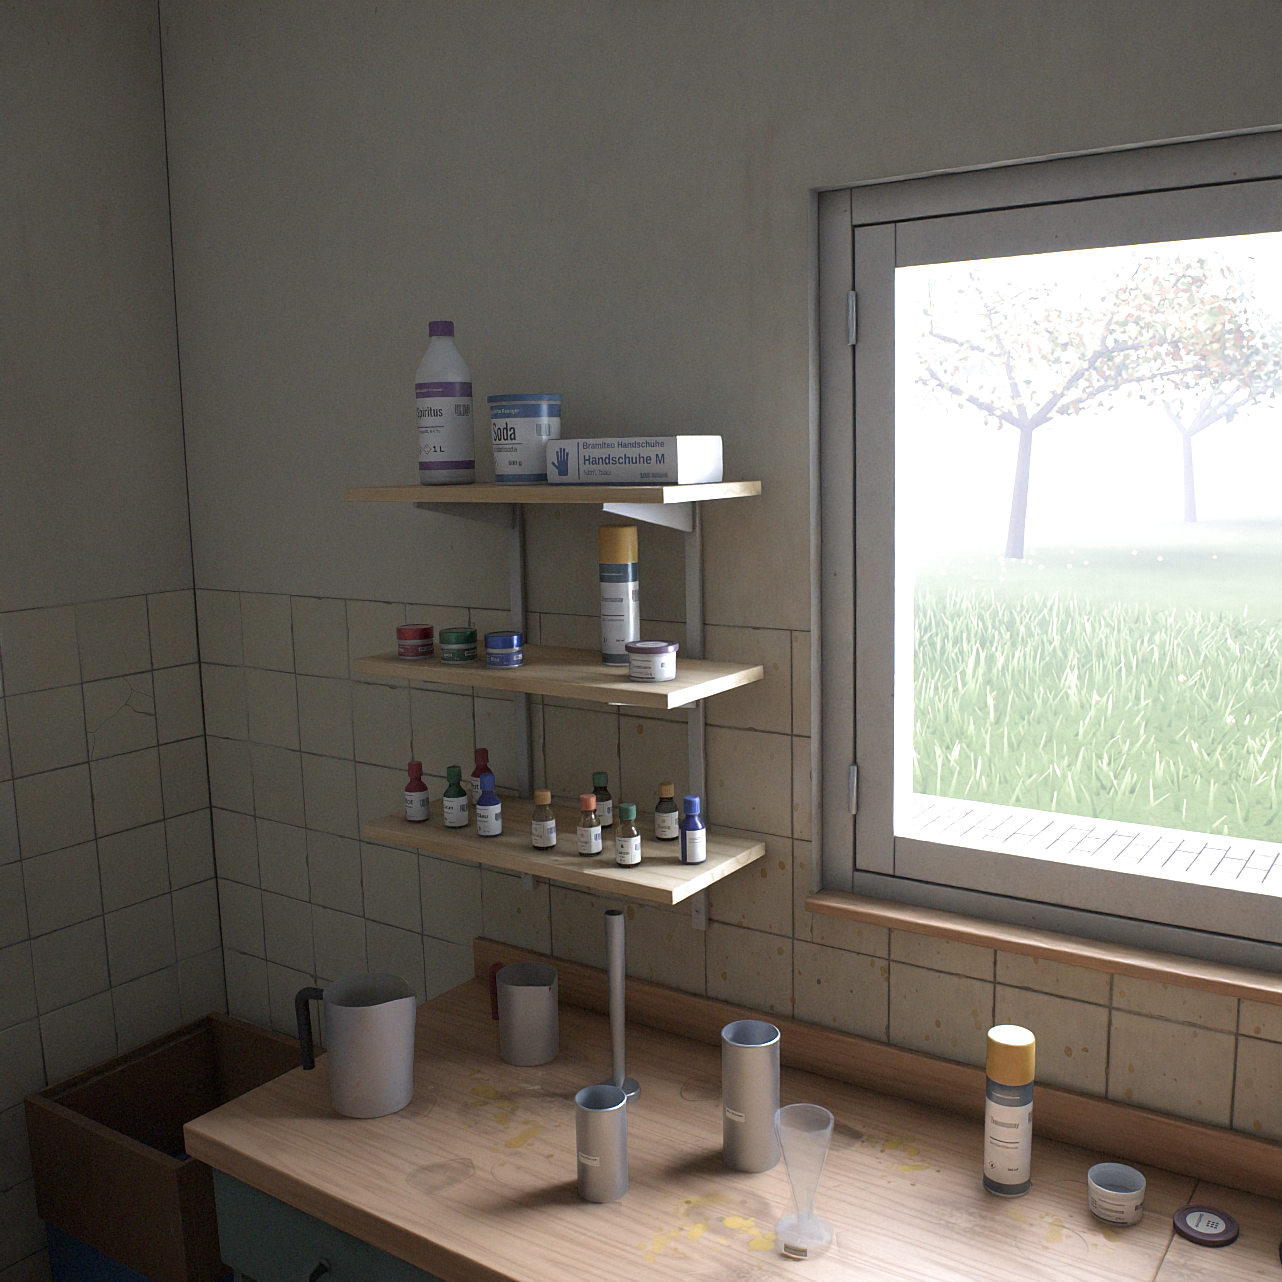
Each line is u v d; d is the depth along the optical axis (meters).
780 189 1.727
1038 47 1.508
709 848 1.824
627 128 1.853
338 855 2.431
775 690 1.832
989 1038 1.523
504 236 2.010
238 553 2.489
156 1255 2.043
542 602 2.061
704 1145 1.666
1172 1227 1.453
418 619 2.225
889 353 1.700
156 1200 2.020
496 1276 1.413
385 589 2.265
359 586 2.303
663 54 1.803
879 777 1.790
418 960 2.340
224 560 2.517
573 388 1.971
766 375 1.777
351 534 2.297
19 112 2.215
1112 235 1.517
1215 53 1.398
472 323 2.070
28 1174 2.347
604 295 1.915
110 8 2.342
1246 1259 1.388
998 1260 1.407
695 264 1.818
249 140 2.322
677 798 1.956
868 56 1.630
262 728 2.513
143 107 2.415
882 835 1.799
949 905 1.751
